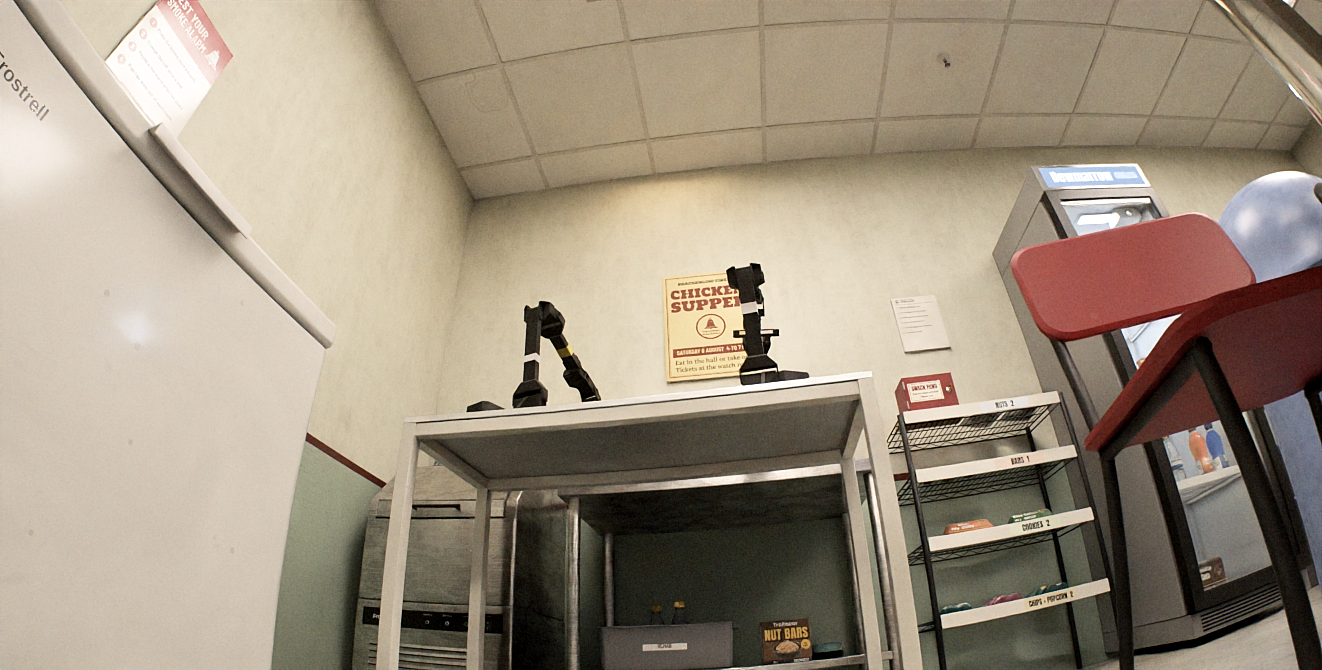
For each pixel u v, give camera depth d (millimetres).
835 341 2644
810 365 2601
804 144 3153
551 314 1789
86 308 542
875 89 2828
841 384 1272
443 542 1809
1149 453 1592
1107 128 2941
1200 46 2349
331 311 1979
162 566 606
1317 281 355
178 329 705
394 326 2425
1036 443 2254
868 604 1406
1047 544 2032
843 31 2546
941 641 1632
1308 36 200
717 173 3277
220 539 729
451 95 2782
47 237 482
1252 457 337
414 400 2533
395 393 2376
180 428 689
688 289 2873
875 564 2122
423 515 1859
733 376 2617
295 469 940
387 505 1891
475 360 2845
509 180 3311
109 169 577
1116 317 771
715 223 3089
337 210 2050
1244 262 721
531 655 1755
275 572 835
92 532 505
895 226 2934
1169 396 485
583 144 3116
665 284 2906
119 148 592
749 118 3000
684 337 2738
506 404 2698
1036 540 2050
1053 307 825
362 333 2172
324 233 1962
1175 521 1436
